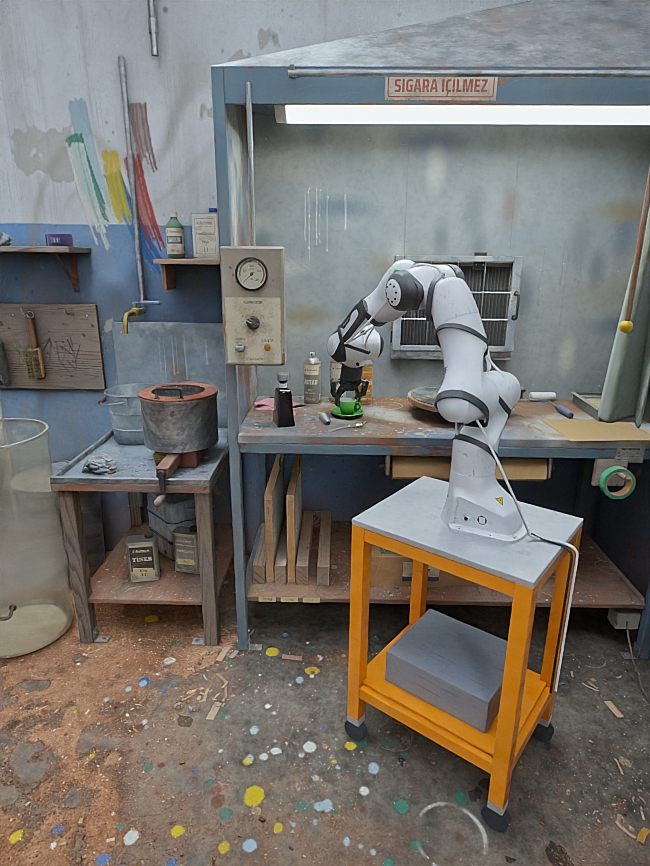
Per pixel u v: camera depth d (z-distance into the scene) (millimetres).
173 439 1940
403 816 1454
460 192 2061
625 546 2353
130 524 2696
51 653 2037
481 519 1380
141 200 2254
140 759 1612
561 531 1405
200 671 1955
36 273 2351
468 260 2073
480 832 1416
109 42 2091
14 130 2188
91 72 2122
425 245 2120
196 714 1772
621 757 1629
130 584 2134
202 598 2019
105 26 2076
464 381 1287
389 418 2000
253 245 1596
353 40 1582
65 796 1501
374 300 1596
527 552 1304
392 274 1421
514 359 2242
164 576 2189
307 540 2245
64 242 2174
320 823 1435
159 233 2291
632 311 1588
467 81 1492
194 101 2143
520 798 1503
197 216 2157
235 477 1852
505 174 2040
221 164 1567
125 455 2133
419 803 1489
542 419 2003
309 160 2041
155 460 2001
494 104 1508
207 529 1935
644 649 2018
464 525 1405
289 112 1645
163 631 2160
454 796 1509
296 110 1640
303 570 2066
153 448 1973
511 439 1791
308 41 2075
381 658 1703
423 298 1394
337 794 1512
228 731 1709
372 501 2630
